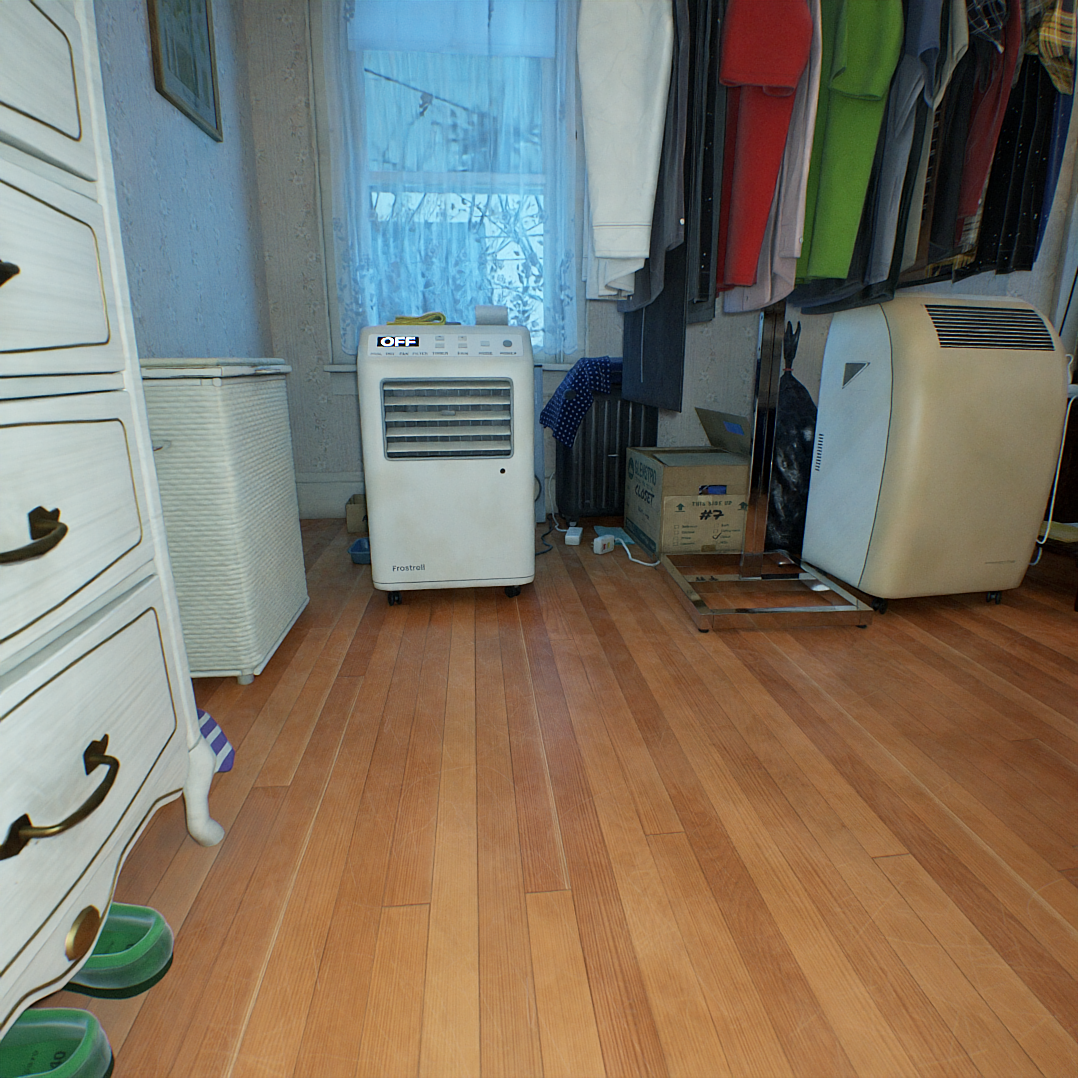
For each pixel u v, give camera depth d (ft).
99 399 1.935
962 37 3.813
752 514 5.484
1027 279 6.294
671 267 4.333
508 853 2.691
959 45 3.847
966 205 4.331
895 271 4.462
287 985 2.085
